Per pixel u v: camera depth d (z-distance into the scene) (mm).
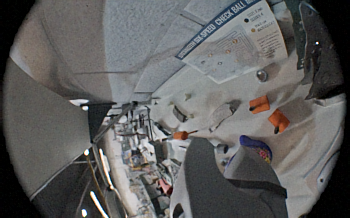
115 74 248
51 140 119
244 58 165
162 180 1260
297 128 98
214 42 154
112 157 7594
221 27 121
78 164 3231
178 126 495
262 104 154
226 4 84
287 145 115
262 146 158
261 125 178
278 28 71
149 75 303
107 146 7599
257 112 172
